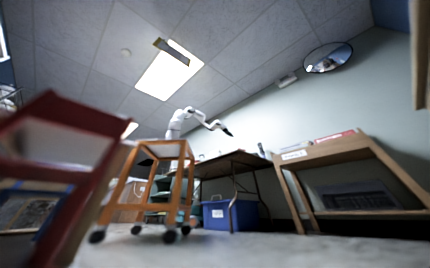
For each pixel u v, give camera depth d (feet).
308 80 6.509
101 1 4.962
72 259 1.322
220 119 10.026
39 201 5.278
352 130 4.163
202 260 1.424
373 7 5.068
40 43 6.160
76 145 2.230
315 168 4.592
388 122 3.945
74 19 5.412
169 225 2.341
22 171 1.239
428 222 2.809
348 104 4.866
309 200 4.285
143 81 7.952
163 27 5.659
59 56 6.667
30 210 5.047
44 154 2.550
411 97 3.878
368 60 5.136
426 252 1.671
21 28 5.664
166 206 2.547
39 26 5.607
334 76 5.731
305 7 5.134
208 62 6.957
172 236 2.251
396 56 4.601
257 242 2.333
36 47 6.306
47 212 5.547
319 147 3.815
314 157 3.777
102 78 7.748
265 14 5.309
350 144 3.389
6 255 1.646
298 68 7.266
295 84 6.920
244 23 5.552
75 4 5.028
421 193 2.400
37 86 8.205
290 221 4.340
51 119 1.390
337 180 4.073
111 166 1.941
